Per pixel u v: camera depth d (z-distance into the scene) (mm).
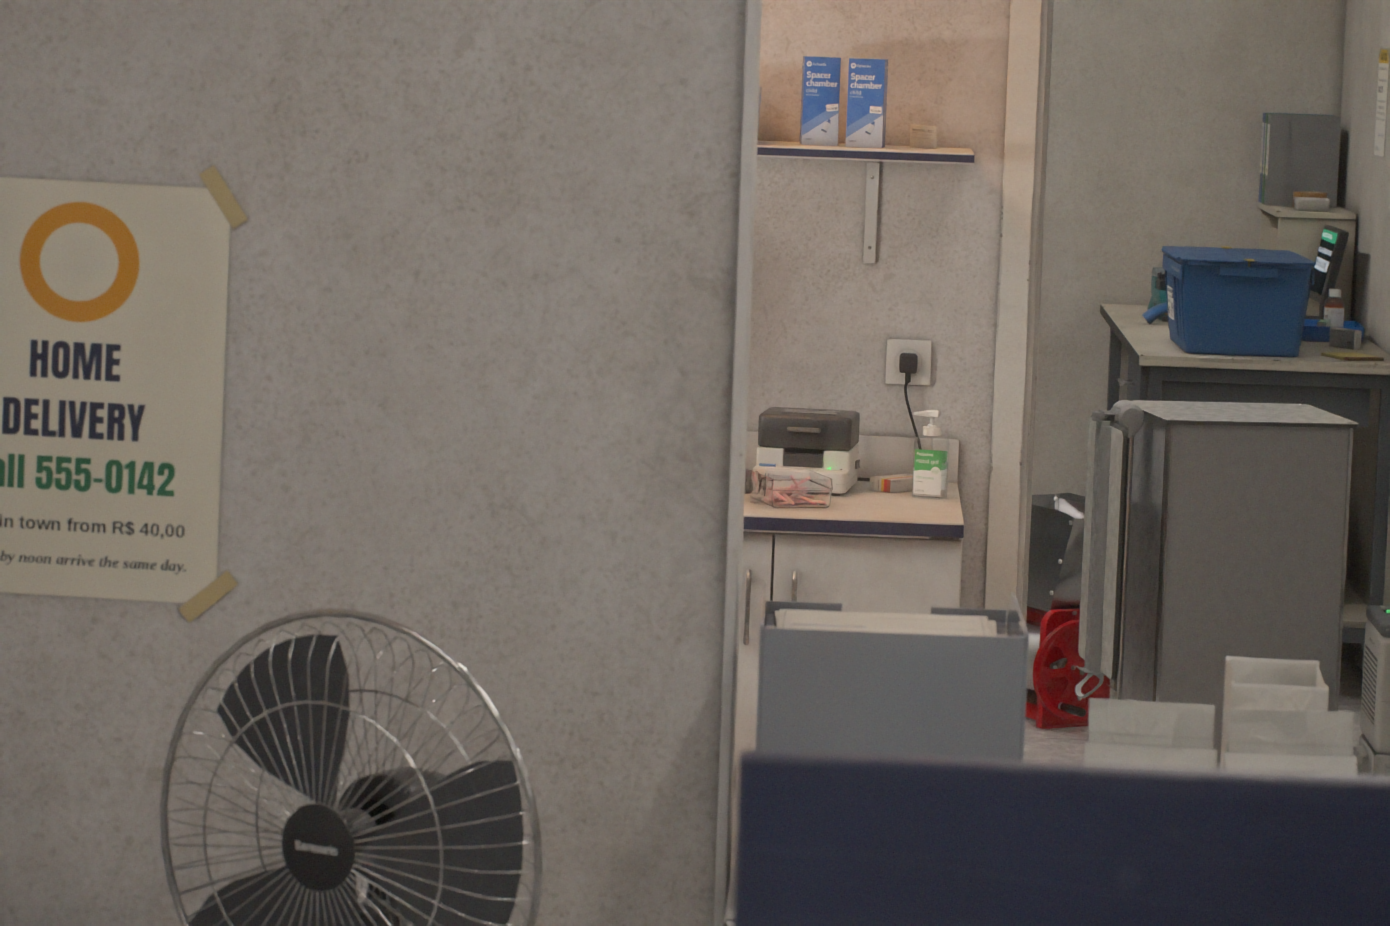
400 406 3970
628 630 3988
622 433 3965
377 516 3984
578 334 3955
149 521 3990
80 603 4005
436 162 3941
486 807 3490
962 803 1828
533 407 3965
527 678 3997
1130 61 12041
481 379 3964
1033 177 7297
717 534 3973
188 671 4009
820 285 7346
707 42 3918
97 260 3961
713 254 3942
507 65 3928
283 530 3989
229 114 3943
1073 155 12079
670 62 3921
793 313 7353
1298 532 8987
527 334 3957
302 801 4020
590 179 3937
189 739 4017
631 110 3928
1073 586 9870
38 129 3952
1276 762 3727
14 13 3939
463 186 3943
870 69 7113
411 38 3928
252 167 3948
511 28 3923
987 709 3702
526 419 3967
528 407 3966
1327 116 11762
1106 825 1827
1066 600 9882
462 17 3924
